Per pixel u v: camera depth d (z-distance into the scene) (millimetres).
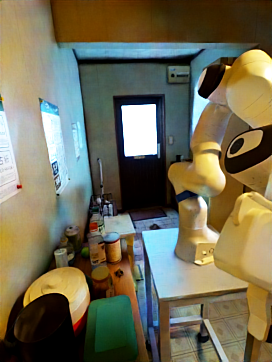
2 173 506
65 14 1319
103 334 420
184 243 735
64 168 1231
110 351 387
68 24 1336
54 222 917
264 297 181
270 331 179
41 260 714
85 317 497
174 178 730
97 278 565
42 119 882
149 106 2958
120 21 1382
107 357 377
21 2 762
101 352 386
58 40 1350
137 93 2800
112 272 729
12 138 582
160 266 714
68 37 1355
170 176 760
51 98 1077
